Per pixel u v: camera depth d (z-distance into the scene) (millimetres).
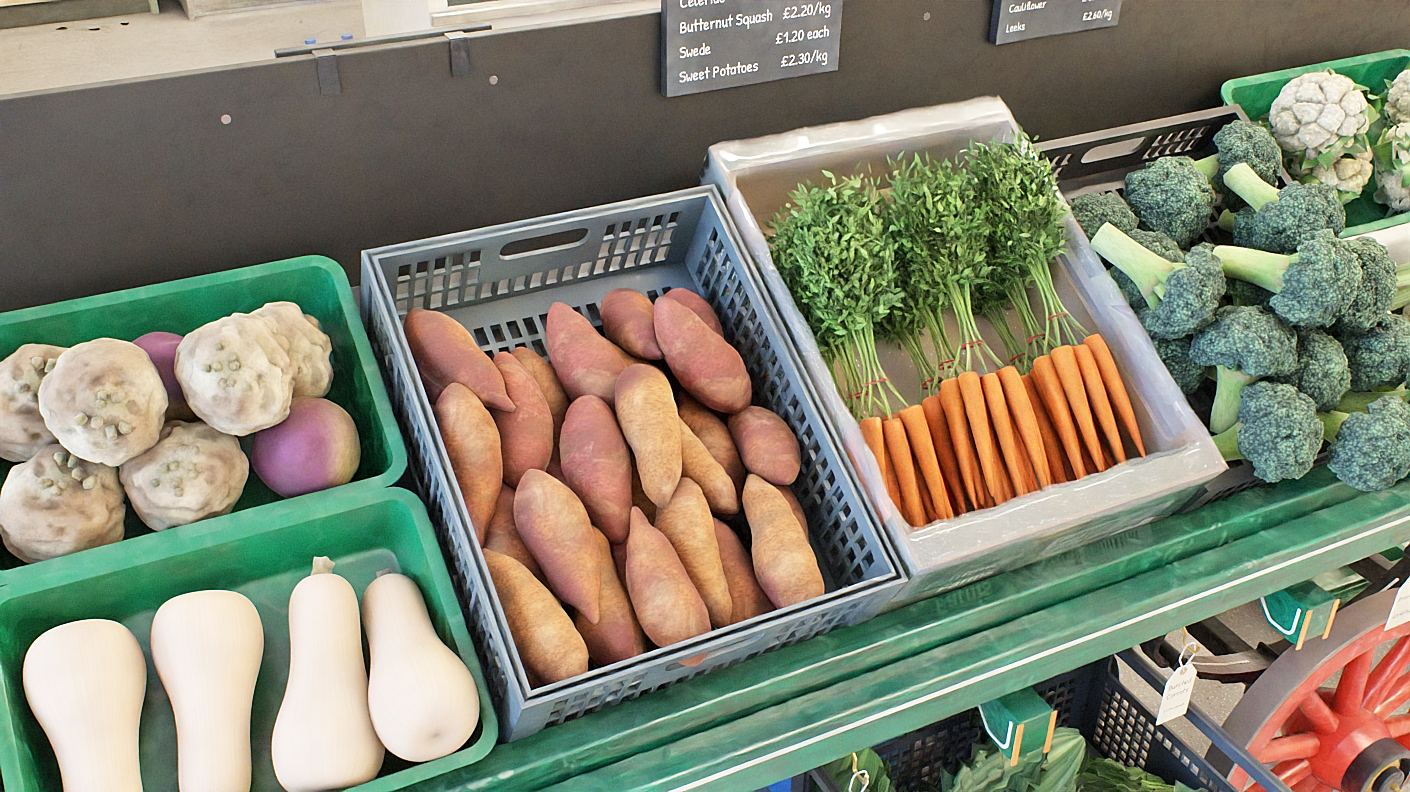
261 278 1419
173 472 1268
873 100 1721
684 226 1568
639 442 1355
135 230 1388
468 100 1480
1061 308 1574
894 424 1434
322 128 1423
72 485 1242
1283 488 1625
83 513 1240
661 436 1354
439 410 1320
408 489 1419
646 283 1607
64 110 1303
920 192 1527
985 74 1780
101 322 1373
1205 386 1732
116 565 1232
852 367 1508
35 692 1161
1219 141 1783
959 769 1675
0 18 5578
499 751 1262
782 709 1351
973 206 1552
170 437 1281
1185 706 1610
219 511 1296
